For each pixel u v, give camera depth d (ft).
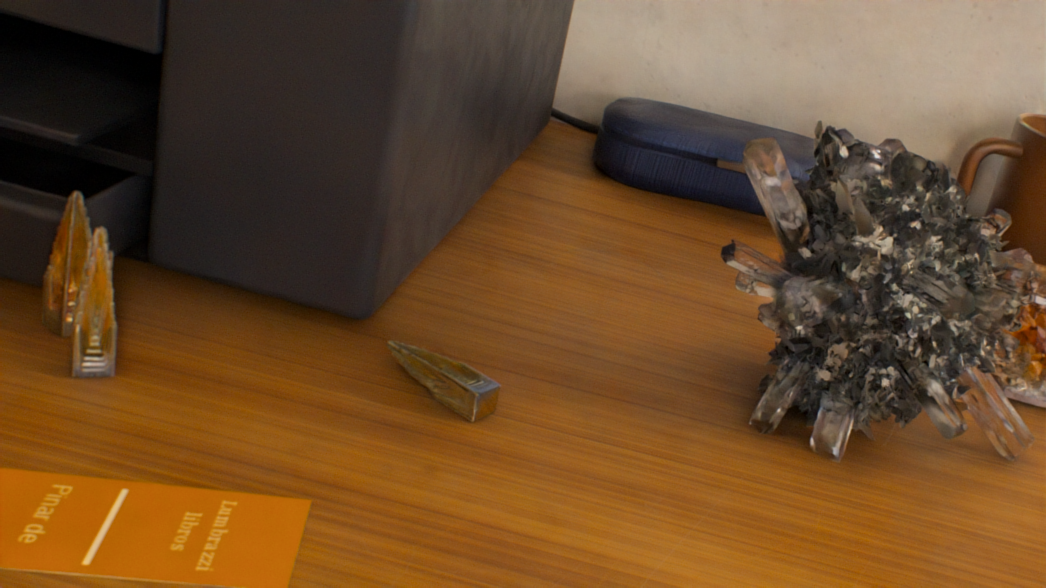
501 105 1.822
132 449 1.090
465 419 1.290
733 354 1.628
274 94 1.295
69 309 1.224
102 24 1.275
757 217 2.210
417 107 1.356
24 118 1.319
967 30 2.378
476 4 1.498
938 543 1.316
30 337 1.212
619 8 2.397
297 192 1.336
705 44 2.415
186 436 1.129
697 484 1.295
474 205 1.881
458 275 1.625
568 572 1.095
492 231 1.802
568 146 2.301
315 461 1.148
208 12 1.265
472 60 1.558
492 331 1.499
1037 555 1.350
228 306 1.378
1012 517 1.416
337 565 1.019
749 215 2.208
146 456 1.086
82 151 1.338
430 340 1.433
